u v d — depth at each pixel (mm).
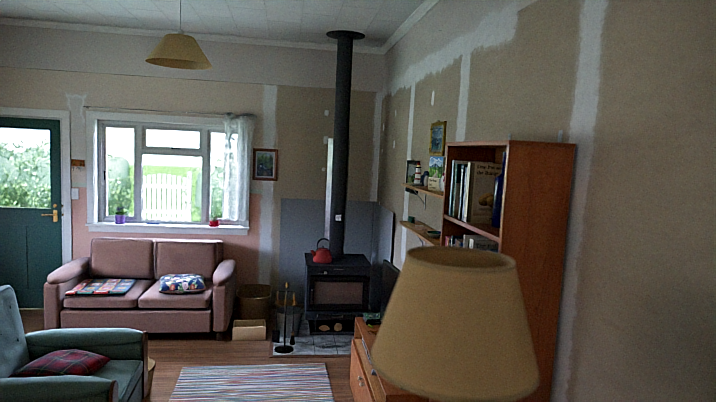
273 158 5207
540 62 1961
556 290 1735
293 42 5066
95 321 4260
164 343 4364
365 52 5211
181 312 4357
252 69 5080
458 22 2945
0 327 2693
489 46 2471
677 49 1267
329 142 4957
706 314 1154
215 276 4448
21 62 4769
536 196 1683
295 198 5298
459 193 2206
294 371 3931
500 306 1038
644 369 1345
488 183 2053
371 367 3159
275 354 4220
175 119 5015
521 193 1674
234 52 5036
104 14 4372
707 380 1145
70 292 4213
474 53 2671
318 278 4542
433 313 1039
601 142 1562
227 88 5067
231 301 4700
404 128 4230
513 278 1084
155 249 4785
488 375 1003
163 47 2771
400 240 4240
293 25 4431
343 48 4646
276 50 5092
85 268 4668
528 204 1682
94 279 4682
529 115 2036
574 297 1679
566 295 1727
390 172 4745
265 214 5272
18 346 2833
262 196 5245
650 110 1355
